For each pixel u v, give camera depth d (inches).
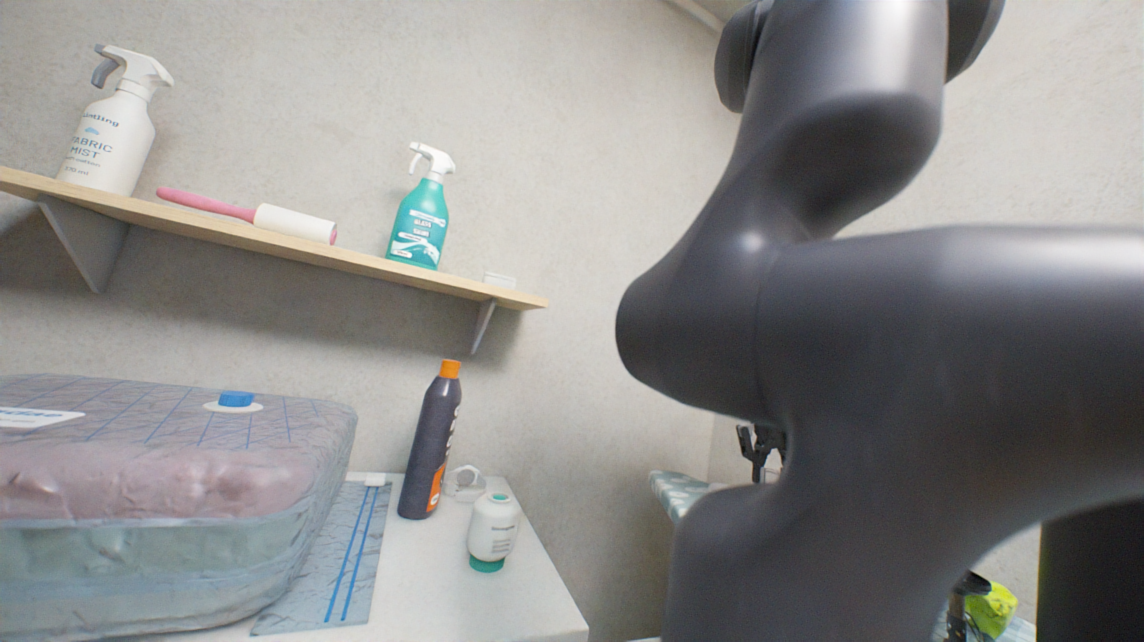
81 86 23.34
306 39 28.59
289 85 27.93
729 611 6.15
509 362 33.50
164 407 17.12
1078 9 23.50
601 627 35.51
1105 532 10.21
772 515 6.07
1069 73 23.22
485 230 33.39
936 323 5.02
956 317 4.91
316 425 18.53
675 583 7.38
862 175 8.01
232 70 26.56
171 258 24.55
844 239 6.97
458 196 32.60
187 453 13.36
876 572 5.29
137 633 11.67
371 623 14.09
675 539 7.86
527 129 35.74
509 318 33.77
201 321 24.97
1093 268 4.37
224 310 25.50
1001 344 4.59
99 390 17.85
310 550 16.45
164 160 24.73
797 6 8.94
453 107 32.93
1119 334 4.04
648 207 41.15
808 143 7.81
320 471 17.72
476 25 34.31
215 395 21.13
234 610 12.46
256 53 27.21
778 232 8.55
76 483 11.54
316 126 28.48
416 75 31.80
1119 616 9.68
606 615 35.81
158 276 24.23
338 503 22.18
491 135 34.21
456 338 31.73
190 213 19.79
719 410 8.50
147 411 16.64
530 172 35.57
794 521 5.74
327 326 27.92
